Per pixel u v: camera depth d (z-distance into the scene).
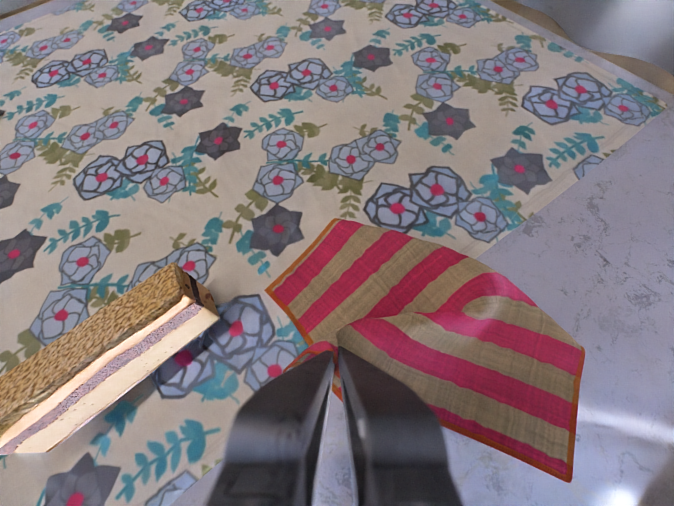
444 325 0.160
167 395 0.176
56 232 0.231
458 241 0.210
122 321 0.145
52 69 0.324
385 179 0.236
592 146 0.240
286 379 0.084
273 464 0.056
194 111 0.283
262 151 0.256
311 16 0.342
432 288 0.193
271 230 0.222
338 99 0.280
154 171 0.253
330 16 0.340
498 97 0.270
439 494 0.051
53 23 0.366
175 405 0.174
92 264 0.217
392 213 0.223
